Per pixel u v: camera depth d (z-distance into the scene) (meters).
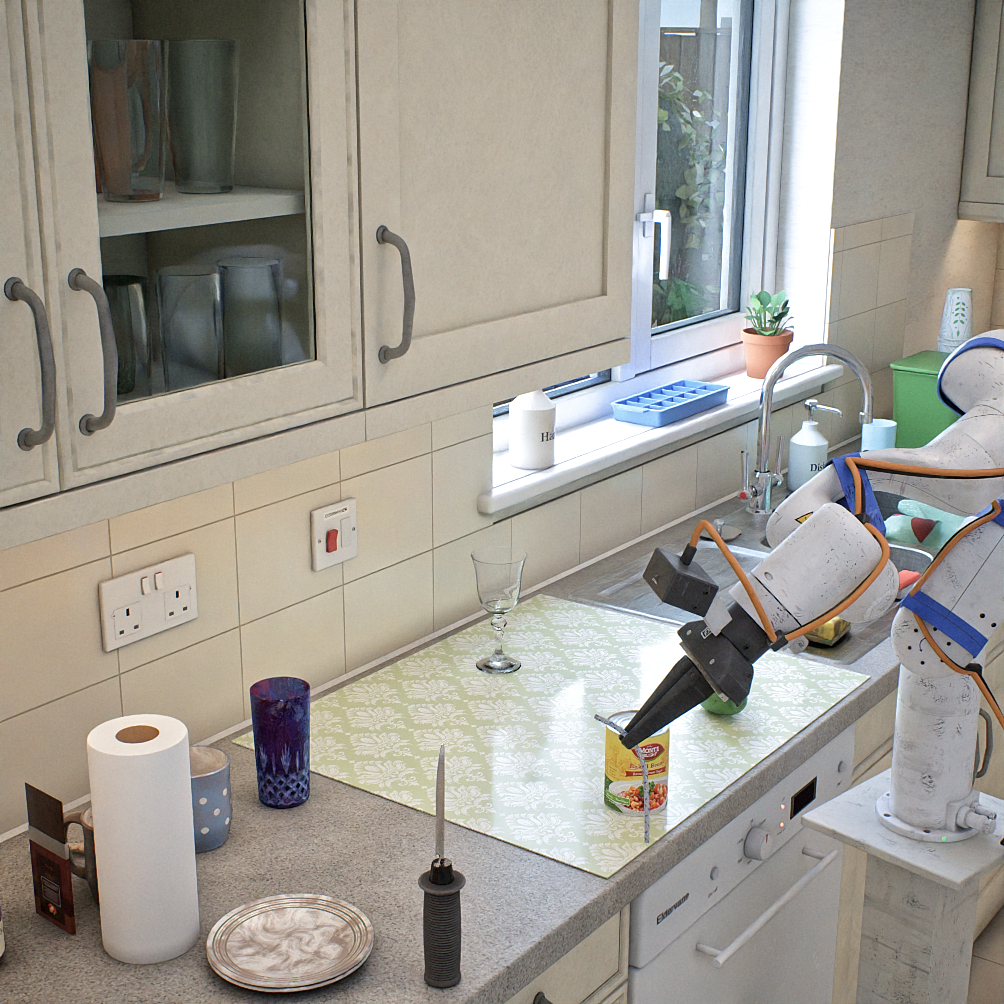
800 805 2.139
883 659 2.301
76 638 1.815
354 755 1.982
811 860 2.226
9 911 1.630
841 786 2.255
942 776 1.838
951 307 3.508
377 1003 1.478
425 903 1.485
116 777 1.481
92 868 1.620
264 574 2.054
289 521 2.076
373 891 1.672
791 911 2.198
